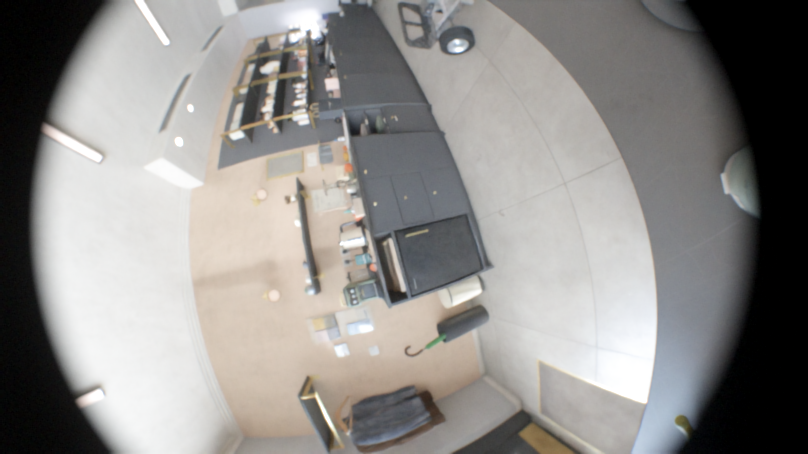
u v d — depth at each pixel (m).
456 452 0.760
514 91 0.746
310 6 1.898
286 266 1.411
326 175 1.674
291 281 1.391
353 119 1.504
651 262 0.299
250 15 1.587
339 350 1.312
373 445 0.784
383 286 1.068
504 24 0.587
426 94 1.610
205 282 1.182
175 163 0.958
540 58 0.526
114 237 0.458
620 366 0.347
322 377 1.230
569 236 0.666
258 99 1.703
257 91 1.649
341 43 1.606
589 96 0.080
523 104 0.728
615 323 0.421
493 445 0.715
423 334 1.501
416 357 1.434
